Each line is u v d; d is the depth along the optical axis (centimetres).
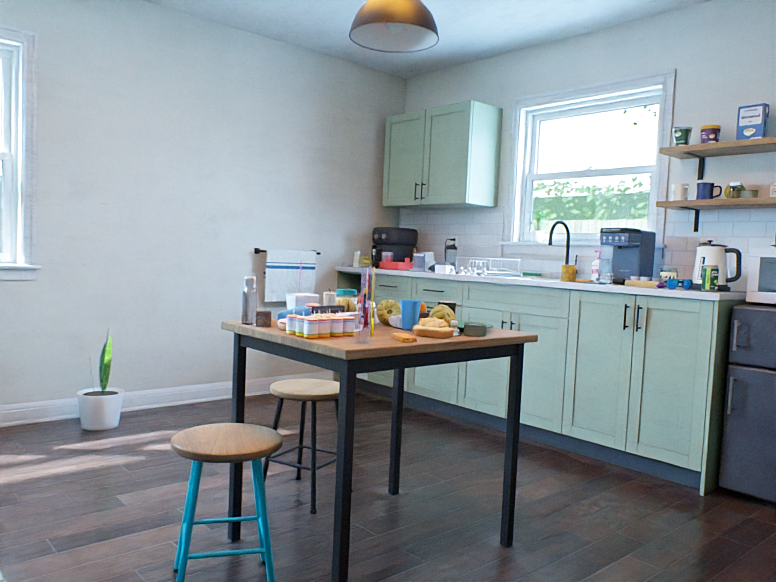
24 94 342.7
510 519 227.8
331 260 485.8
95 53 365.4
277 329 205.0
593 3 354.6
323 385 269.5
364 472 299.6
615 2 351.9
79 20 358.6
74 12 356.6
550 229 387.7
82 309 371.1
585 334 333.2
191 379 418.6
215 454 173.5
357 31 222.8
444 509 259.9
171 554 211.8
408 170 473.5
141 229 390.0
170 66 394.1
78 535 222.4
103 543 217.4
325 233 480.2
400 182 480.0
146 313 395.9
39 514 238.0
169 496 260.6
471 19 386.4
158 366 403.4
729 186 325.7
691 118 352.2
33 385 357.2
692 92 351.7
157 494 262.1
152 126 389.7
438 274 406.9
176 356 410.7
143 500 255.3
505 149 447.1
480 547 227.1
